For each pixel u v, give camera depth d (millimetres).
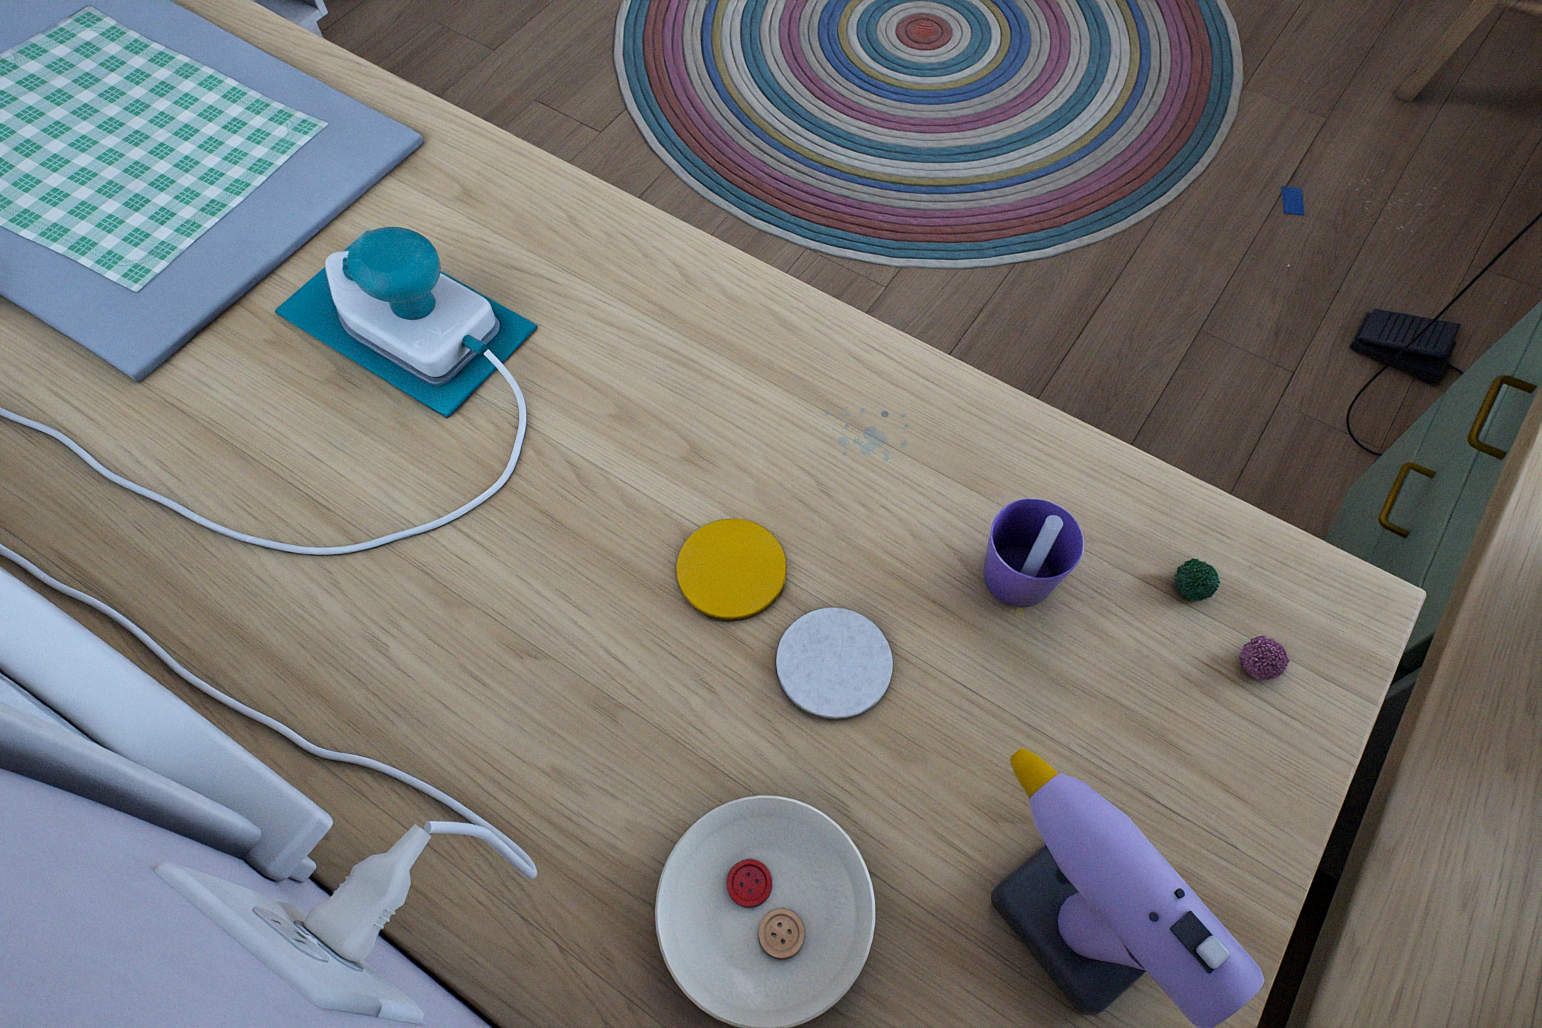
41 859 302
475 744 684
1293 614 727
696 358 839
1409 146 2162
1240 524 761
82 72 982
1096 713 692
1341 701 696
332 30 2364
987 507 770
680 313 861
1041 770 537
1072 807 519
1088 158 2148
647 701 698
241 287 864
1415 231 2049
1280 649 691
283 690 703
